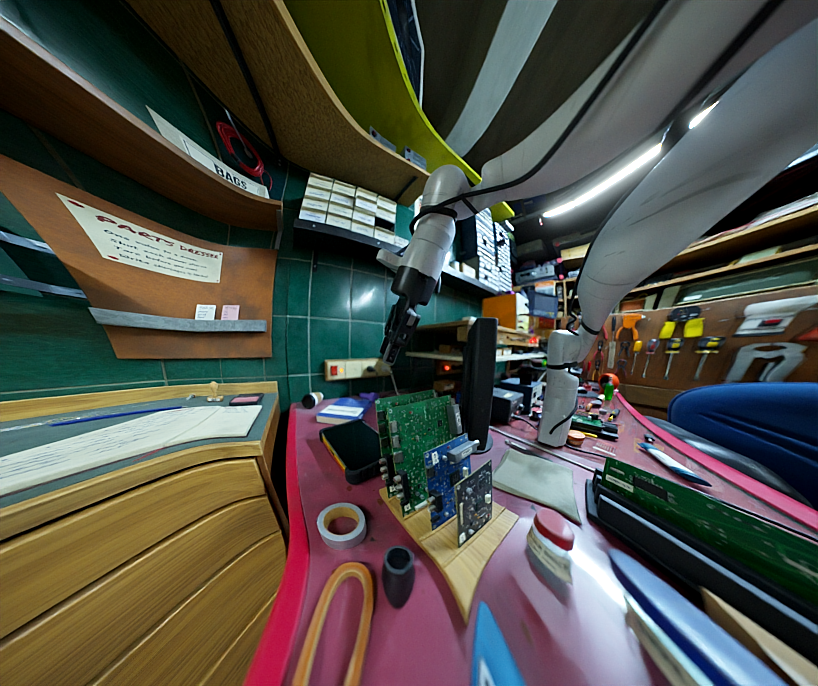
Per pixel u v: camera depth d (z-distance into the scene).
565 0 0.766
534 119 0.949
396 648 0.105
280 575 0.305
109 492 0.192
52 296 0.360
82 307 0.369
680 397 0.600
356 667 0.098
